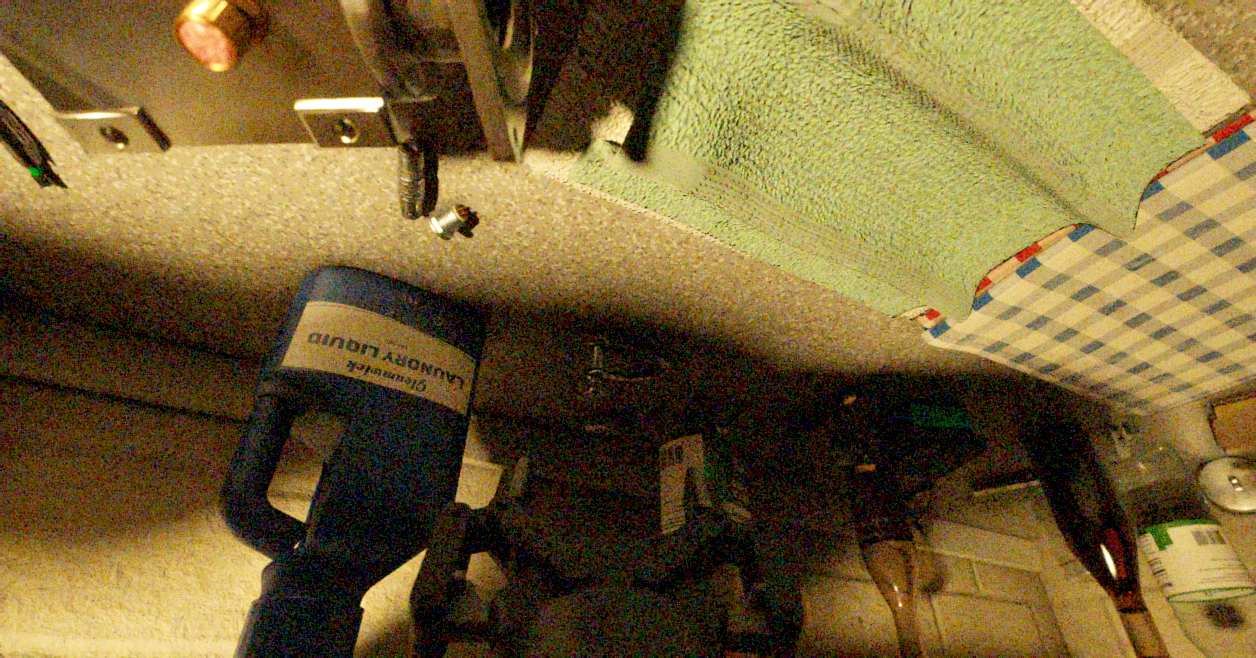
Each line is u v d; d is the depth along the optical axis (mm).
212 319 449
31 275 405
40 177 325
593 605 161
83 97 163
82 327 450
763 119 273
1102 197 285
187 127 172
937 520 882
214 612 417
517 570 227
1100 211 286
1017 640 860
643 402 566
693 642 160
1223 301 421
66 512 404
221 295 425
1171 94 268
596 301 433
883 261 326
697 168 265
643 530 631
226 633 415
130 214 358
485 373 519
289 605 296
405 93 165
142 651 389
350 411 346
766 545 234
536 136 291
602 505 621
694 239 379
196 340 473
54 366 429
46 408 427
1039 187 295
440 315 415
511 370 515
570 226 369
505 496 249
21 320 433
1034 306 416
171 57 154
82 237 374
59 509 403
